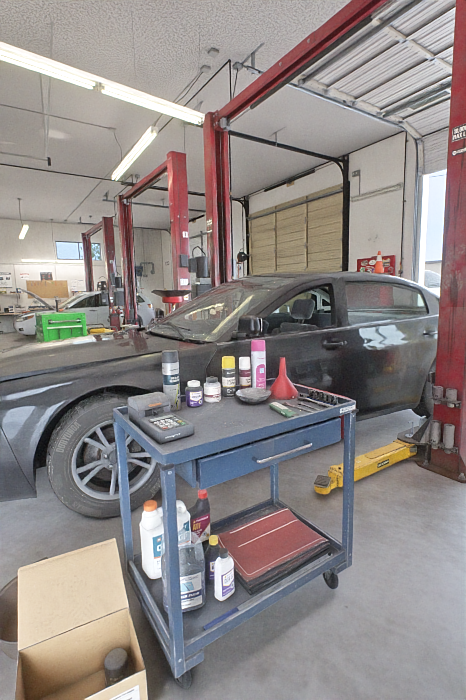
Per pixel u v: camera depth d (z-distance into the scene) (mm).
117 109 5954
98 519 2070
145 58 4696
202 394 1488
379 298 7236
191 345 2303
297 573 1403
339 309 2789
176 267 6535
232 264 4980
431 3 3764
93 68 4873
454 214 2303
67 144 7257
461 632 1334
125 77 5092
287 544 1534
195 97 5654
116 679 1155
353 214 8141
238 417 1338
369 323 2897
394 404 3063
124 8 3873
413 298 7159
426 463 2559
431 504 2131
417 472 2508
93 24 4089
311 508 2123
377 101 5668
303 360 2530
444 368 2449
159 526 1392
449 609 1431
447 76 5017
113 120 6321
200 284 4795
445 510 2070
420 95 5474
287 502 2190
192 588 1229
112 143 7265
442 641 1302
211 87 5392
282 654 1270
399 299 7422
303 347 2547
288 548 1506
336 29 3123
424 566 1656
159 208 12756
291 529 1631
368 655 1259
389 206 7404
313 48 3348
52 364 2041
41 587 1239
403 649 1277
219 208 4971
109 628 1224
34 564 1282
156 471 2151
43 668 1139
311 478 2464
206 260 4779
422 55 4511
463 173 2237
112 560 1351
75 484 1951
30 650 1115
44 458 2415
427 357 3131
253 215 11127
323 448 2931
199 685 1176
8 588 1463
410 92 5430
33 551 1822
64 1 3762
